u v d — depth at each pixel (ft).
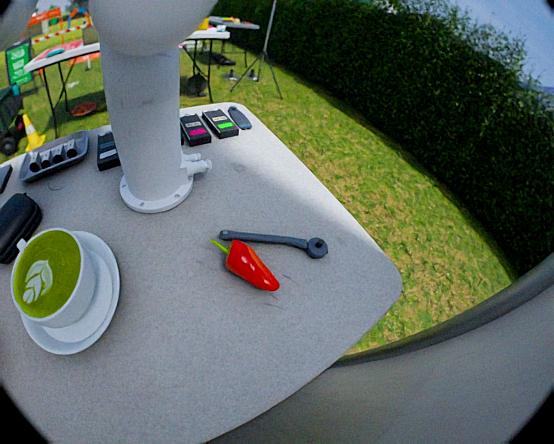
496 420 0.227
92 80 7.160
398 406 0.719
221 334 0.695
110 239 0.812
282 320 0.781
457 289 3.922
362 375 1.459
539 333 0.346
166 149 0.838
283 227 1.087
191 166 1.056
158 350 0.592
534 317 0.432
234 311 0.766
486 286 4.068
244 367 0.631
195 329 0.683
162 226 0.932
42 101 5.542
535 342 0.336
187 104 6.670
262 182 1.269
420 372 0.886
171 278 0.788
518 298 0.585
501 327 0.603
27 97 5.633
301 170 1.423
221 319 0.734
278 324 0.767
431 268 4.212
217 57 10.976
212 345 0.660
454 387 0.547
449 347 0.877
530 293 0.528
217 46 14.123
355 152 6.744
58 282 0.451
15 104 3.274
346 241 1.111
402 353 1.293
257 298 0.822
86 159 1.075
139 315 0.653
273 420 1.492
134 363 0.532
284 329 0.758
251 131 1.618
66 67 8.520
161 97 0.671
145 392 0.476
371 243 1.137
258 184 1.251
